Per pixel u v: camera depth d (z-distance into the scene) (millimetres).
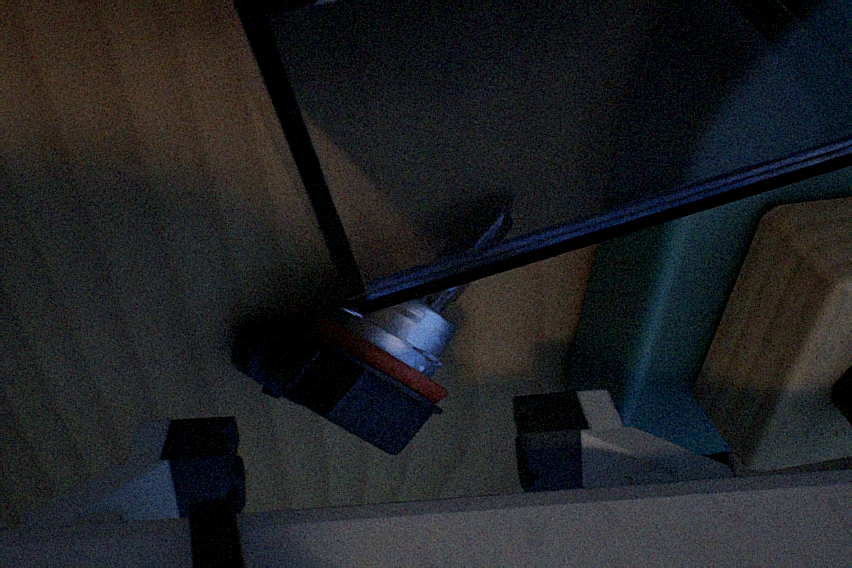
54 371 264
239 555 150
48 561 160
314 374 252
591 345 292
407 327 253
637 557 154
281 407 293
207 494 204
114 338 262
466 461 329
